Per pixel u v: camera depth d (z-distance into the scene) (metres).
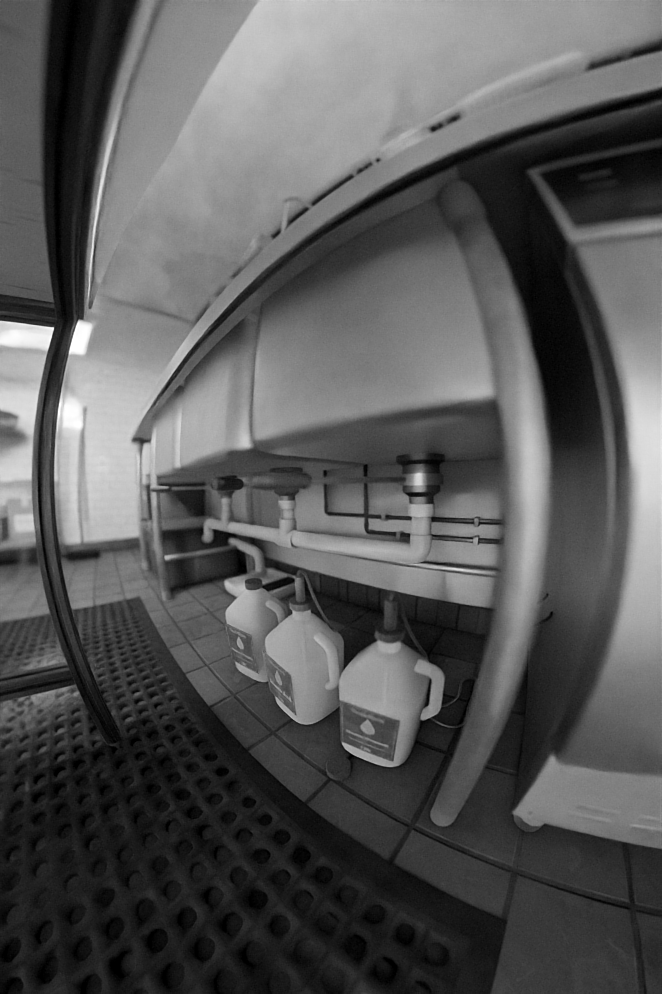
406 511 0.875
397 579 0.902
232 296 0.334
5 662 0.280
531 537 0.150
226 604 0.993
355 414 0.262
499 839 0.119
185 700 0.415
